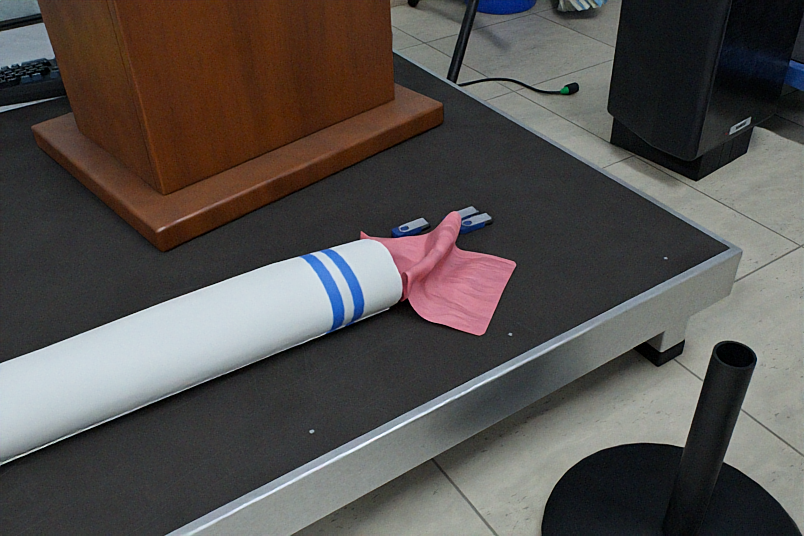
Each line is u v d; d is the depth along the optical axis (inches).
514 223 42.35
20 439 28.97
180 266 40.03
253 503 28.37
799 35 66.34
